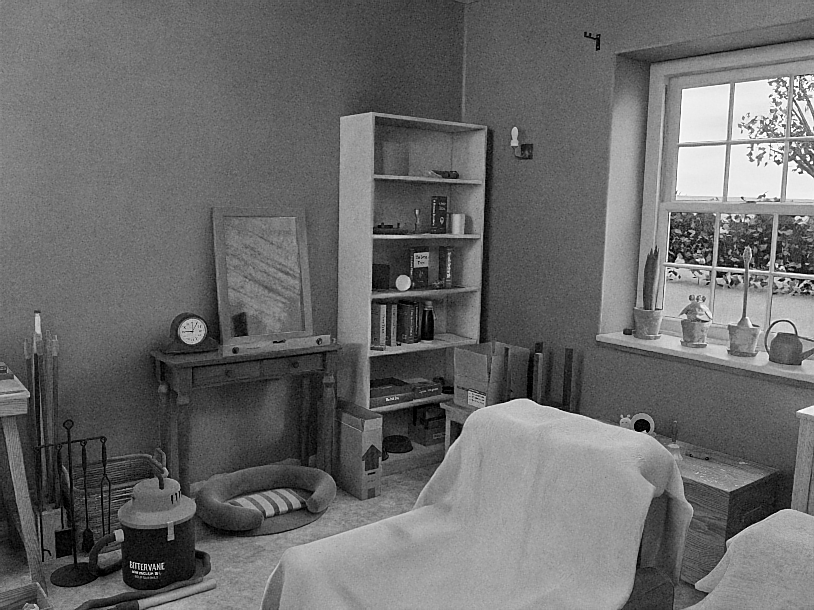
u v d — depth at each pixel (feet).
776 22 9.411
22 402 8.196
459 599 5.871
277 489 11.750
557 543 5.692
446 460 6.739
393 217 13.573
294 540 10.451
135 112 10.584
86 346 10.547
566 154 12.381
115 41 10.292
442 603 5.844
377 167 12.434
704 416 10.596
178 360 10.450
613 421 11.585
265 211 11.895
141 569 8.884
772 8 9.439
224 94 11.380
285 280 12.149
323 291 12.914
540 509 5.790
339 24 12.480
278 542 10.372
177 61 10.868
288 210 12.153
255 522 10.399
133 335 10.950
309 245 12.633
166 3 10.663
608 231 11.895
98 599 8.508
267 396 12.472
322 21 12.274
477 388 12.658
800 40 10.134
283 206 12.240
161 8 10.628
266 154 11.939
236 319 11.598
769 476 9.308
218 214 11.399
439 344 13.469
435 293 13.227
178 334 10.771
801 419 8.226
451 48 14.037
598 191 11.894
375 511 11.539
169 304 11.237
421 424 14.371
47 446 8.848
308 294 12.341
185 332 10.844
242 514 10.381
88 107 10.180
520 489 6.164
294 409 12.830
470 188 13.884
